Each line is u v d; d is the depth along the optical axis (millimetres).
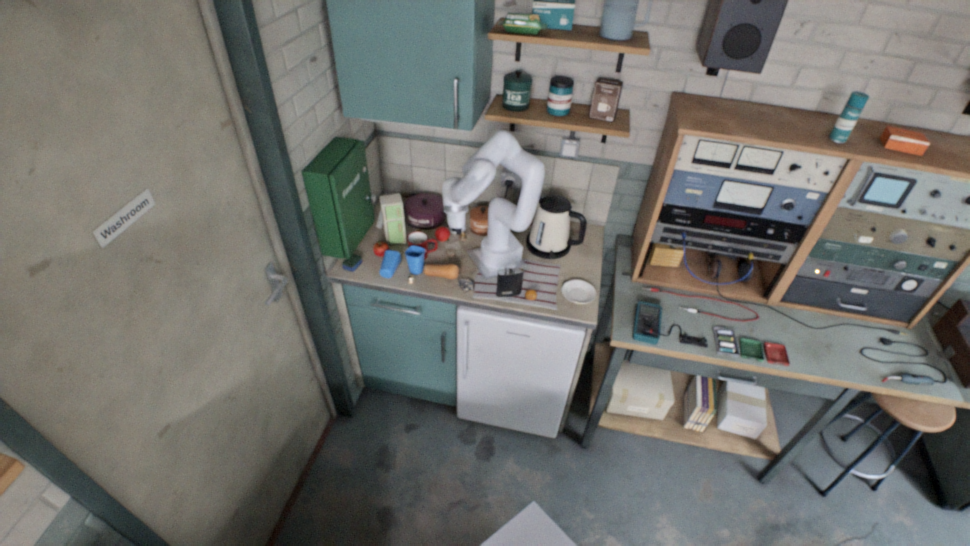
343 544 1986
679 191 1644
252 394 1695
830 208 1537
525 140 1979
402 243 2036
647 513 2096
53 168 875
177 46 1102
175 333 1277
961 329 1638
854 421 2429
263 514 1907
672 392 2163
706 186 1609
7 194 801
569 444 2338
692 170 1583
